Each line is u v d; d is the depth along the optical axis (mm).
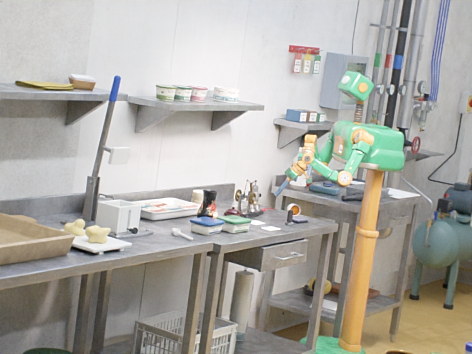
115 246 4163
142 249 4283
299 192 6116
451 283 7726
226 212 5130
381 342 6689
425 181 8138
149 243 4405
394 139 5568
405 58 7453
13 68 4445
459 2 8025
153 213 4943
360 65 6691
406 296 7951
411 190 7958
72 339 5084
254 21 5835
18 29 4427
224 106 5314
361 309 5752
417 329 7098
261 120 6081
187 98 5190
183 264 5718
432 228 7607
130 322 5432
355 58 6563
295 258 5188
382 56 7161
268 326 6554
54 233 4068
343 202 5971
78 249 4138
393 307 6599
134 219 4534
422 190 8124
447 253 7566
